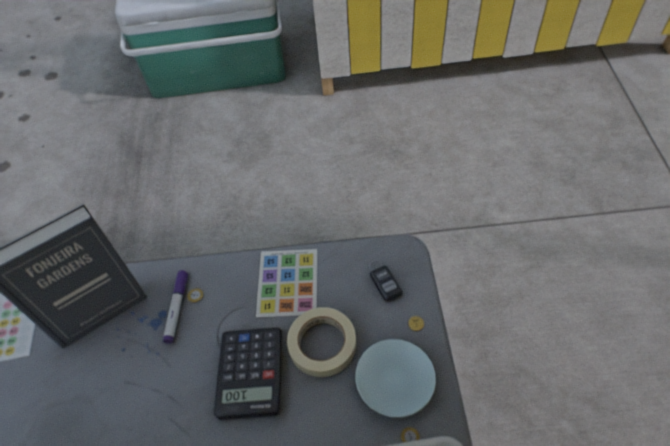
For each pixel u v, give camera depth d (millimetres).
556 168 2067
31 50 2682
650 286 1770
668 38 2364
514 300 1770
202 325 977
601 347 1665
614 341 1674
